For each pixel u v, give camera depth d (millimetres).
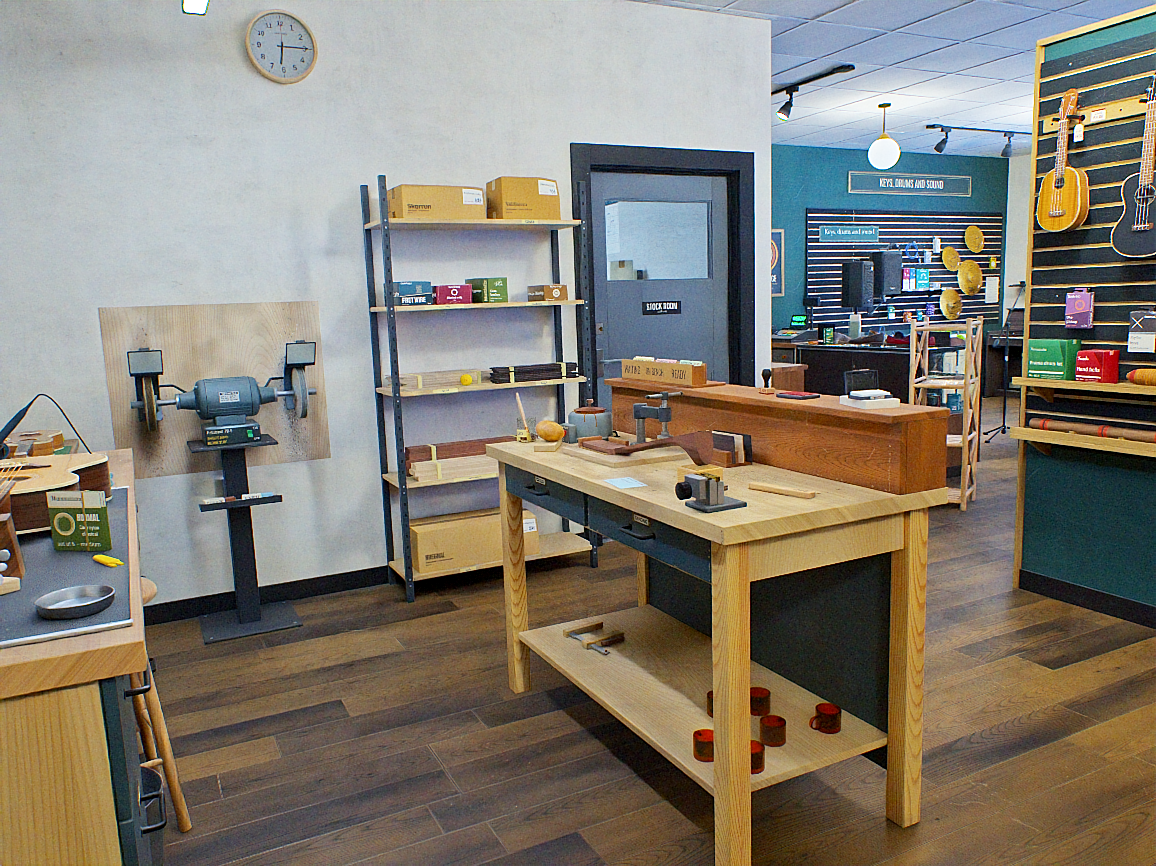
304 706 3053
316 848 2243
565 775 2546
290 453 4102
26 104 3481
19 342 3569
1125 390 3305
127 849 1237
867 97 7132
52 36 3492
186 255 3807
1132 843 2144
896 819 2255
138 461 3816
